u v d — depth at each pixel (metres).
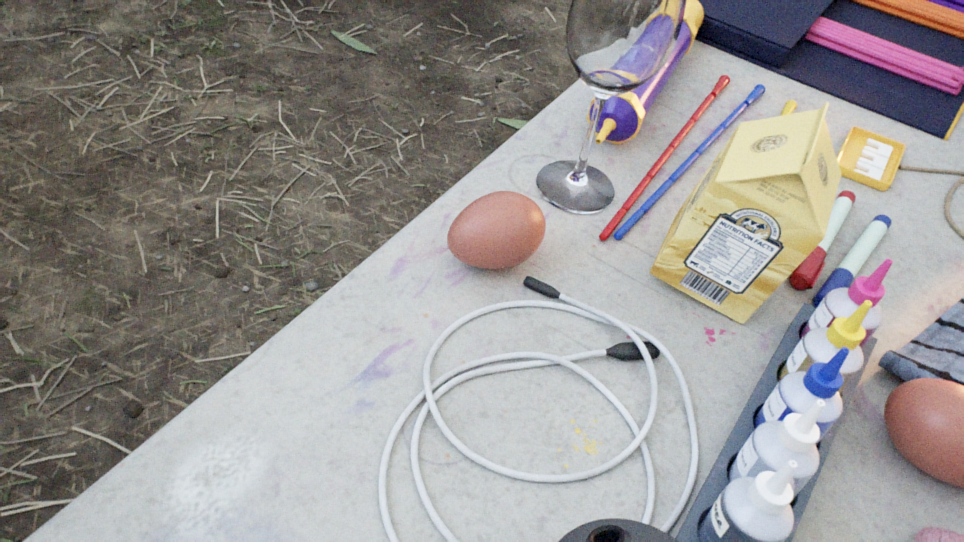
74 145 1.756
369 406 0.533
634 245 0.675
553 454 0.527
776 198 0.551
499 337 0.588
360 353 0.561
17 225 1.585
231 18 2.171
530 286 0.621
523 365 0.568
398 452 0.513
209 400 0.522
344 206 1.742
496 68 2.191
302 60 2.090
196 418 0.512
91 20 2.070
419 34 2.246
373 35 2.217
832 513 0.528
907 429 0.536
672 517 0.504
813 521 0.522
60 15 2.065
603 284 0.639
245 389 0.530
